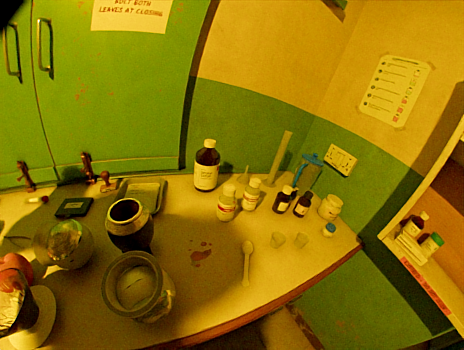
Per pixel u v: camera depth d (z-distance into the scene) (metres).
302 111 0.644
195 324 0.200
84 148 0.235
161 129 0.370
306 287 0.340
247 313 0.253
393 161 0.453
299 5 0.272
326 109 0.641
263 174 0.734
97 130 0.239
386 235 0.337
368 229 0.564
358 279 0.606
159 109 0.327
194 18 0.195
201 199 0.451
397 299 0.452
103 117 0.232
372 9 0.288
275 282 0.327
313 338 0.862
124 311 0.104
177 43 0.226
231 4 0.214
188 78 0.315
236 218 0.445
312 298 0.852
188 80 0.338
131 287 0.132
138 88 0.251
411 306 0.400
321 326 0.799
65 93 0.119
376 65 0.397
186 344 0.167
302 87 0.551
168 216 0.353
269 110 0.565
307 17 0.317
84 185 0.273
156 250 0.272
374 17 0.303
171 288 0.181
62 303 0.089
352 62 0.470
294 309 1.008
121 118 0.271
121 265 0.145
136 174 0.401
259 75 0.439
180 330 0.181
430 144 0.334
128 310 0.107
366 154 0.534
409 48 0.272
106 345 0.099
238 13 0.245
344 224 0.636
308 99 0.610
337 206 0.572
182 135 0.453
